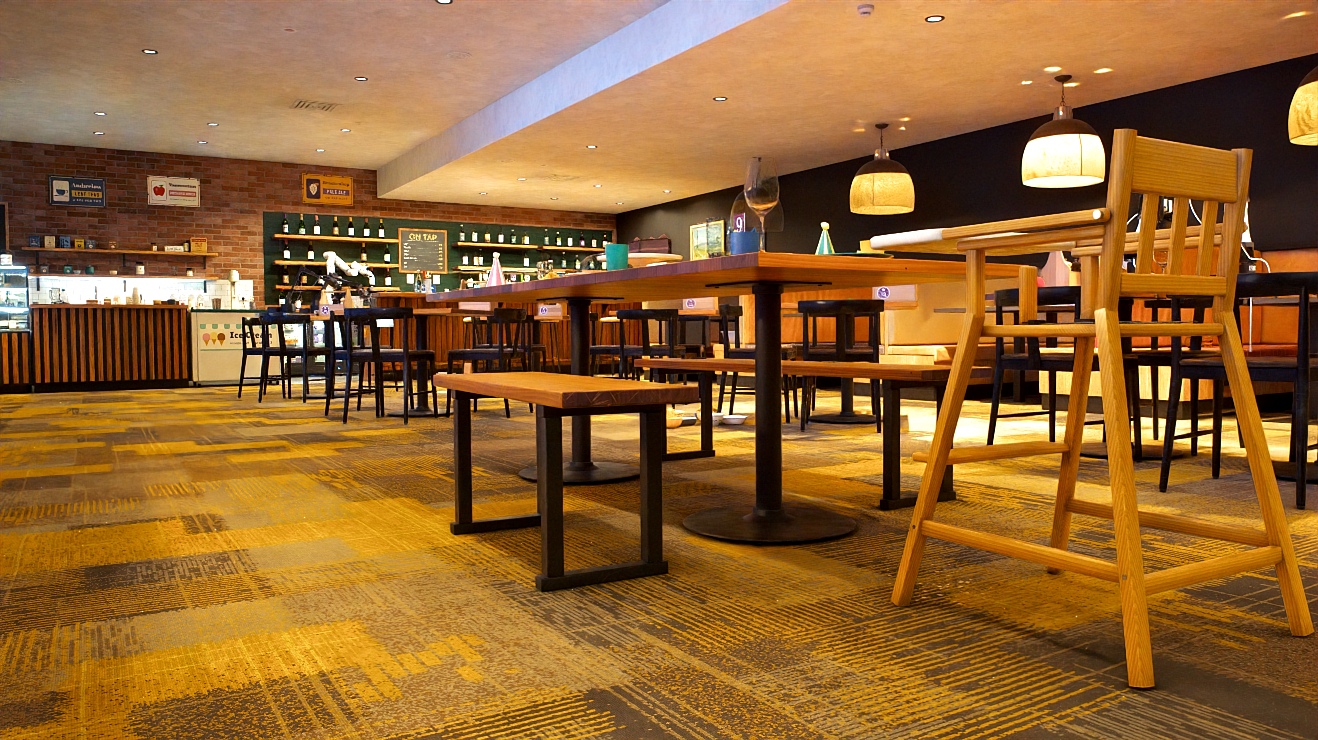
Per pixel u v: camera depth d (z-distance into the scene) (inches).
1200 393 231.37
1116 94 317.11
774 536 98.60
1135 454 157.32
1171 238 65.11
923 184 398.30
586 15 282.30
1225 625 70.30
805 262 81.70
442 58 324.92
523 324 264.12
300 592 81.76
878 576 85.62
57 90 360.08
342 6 272.15
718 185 509.63
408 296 447.90
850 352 208.12
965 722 53.47
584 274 106.47
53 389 382.11
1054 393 170.14
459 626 71.97
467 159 427.16
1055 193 344.23
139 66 329.71
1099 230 62.23
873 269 85.97
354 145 472.60
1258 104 283.47
